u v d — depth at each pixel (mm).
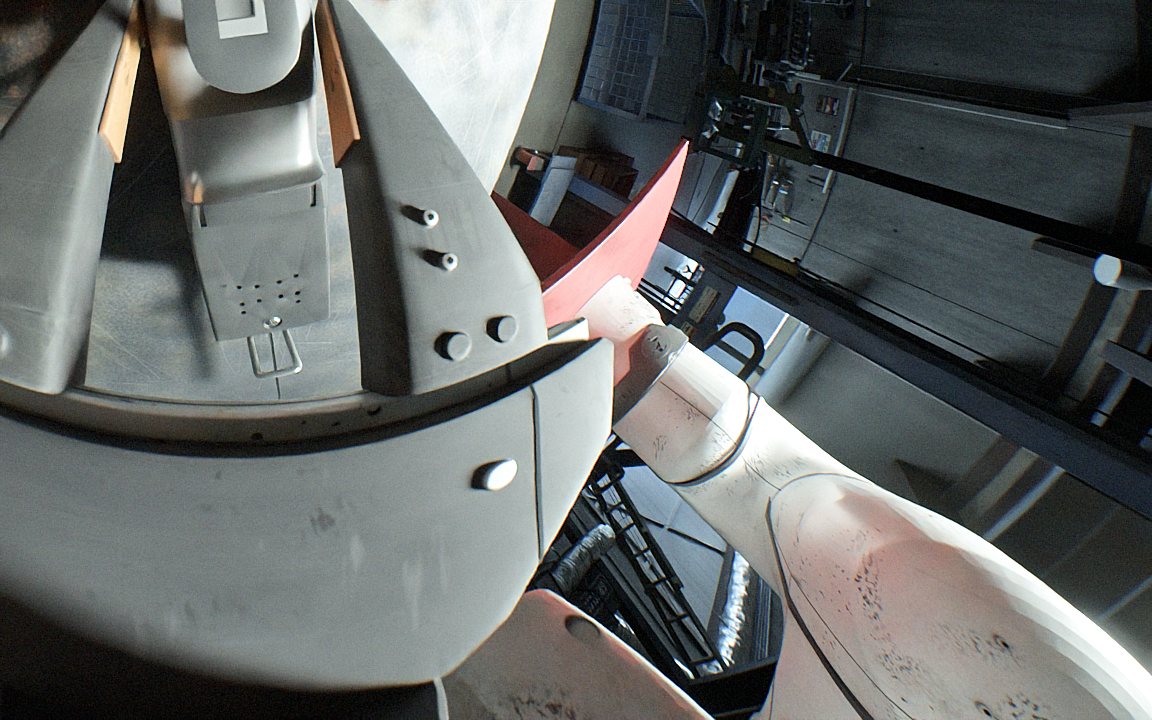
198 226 88
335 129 74
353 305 140
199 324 132
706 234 603
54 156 57
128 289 127
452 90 137
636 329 119
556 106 1215
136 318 129
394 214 52
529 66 142
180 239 128
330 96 80
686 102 1482
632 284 217
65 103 65
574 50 1210
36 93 66
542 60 1185
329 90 81
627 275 206
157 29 84
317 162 93
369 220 54
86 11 119
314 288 94
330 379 144
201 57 70
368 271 50
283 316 94
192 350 133
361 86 71
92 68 72
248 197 87
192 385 135
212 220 88
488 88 139
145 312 129
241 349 136
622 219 188
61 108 64
